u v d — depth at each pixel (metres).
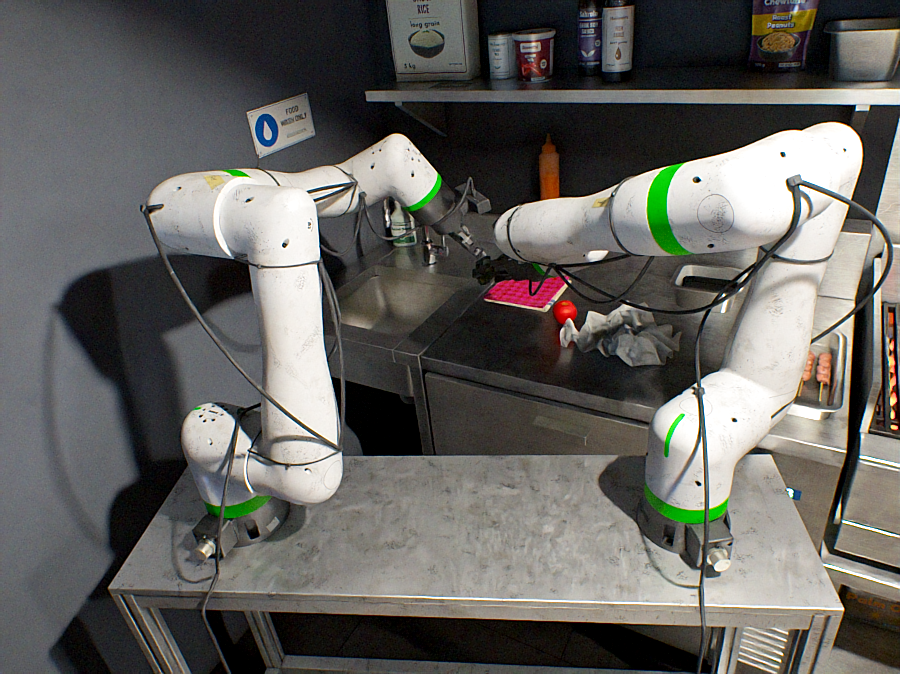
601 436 1.448
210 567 1.149
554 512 1.179
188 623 1.797
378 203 2.233
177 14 1.448
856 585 1.311
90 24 1.287
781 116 1.603
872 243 1.637
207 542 1.131
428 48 1.797
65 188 1.300
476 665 1.697
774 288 0.974
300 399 0.979
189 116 1.520
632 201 0.888
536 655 1.851
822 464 1.226
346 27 1.938
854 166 0.856
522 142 1.976
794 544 1.067
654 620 1.021
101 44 1.313
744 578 1.021
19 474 1.318
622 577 1.045
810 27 1.421
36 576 1.387
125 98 1.376
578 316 1.704
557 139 1.917
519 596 1.034
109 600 1.558
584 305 1.752
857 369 1.488
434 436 1.734
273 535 1.200
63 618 1.460
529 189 2.042
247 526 1.184
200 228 0.931
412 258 2.144
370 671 1.713
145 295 1.500
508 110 1.948
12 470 1.305
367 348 1.697
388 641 1.936
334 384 2.192
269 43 1.692
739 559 1.052
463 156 2.102
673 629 1.641
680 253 0.883
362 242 2.192
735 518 1.126
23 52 1.191
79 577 1.478
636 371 1.464
